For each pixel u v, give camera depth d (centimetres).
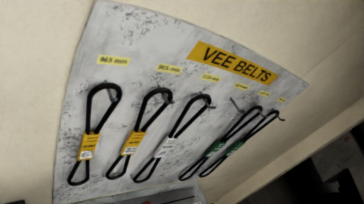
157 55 45.5
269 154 174.7
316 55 68.8
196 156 112.7
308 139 172.5
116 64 42.8
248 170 194.5
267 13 44.7
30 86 37.5
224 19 43.7
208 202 251.7
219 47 50.1
